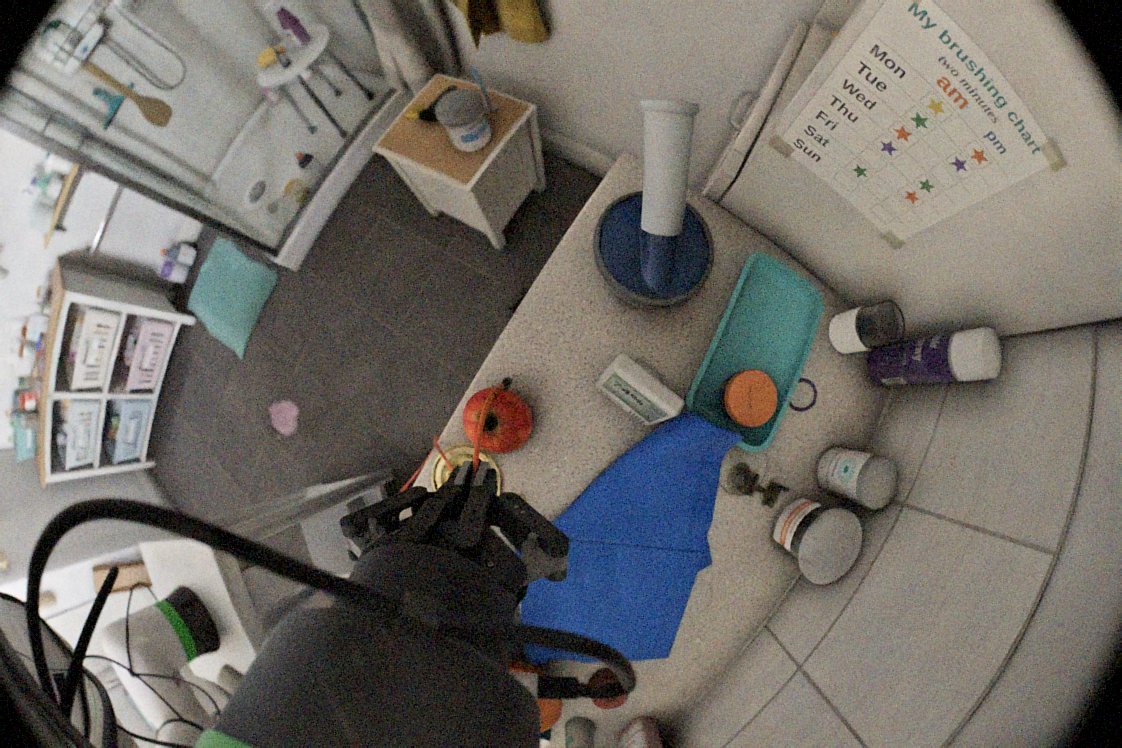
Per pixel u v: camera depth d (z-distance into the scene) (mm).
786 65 345
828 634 282
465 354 1272
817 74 172
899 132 161
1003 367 204
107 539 804
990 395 215
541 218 1272
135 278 1081
